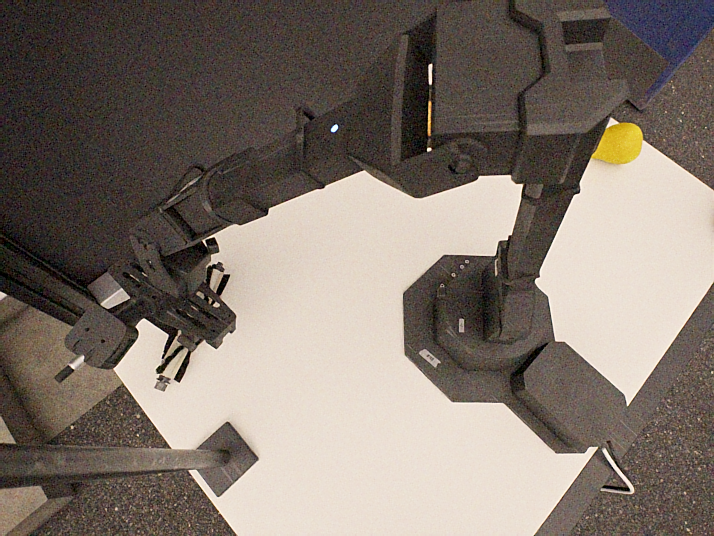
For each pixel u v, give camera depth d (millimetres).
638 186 698
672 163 720
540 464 522
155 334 569
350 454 519
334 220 649
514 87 192
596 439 485
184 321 453
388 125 219
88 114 400
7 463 165
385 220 652
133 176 491
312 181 273
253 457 503
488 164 205
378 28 629
